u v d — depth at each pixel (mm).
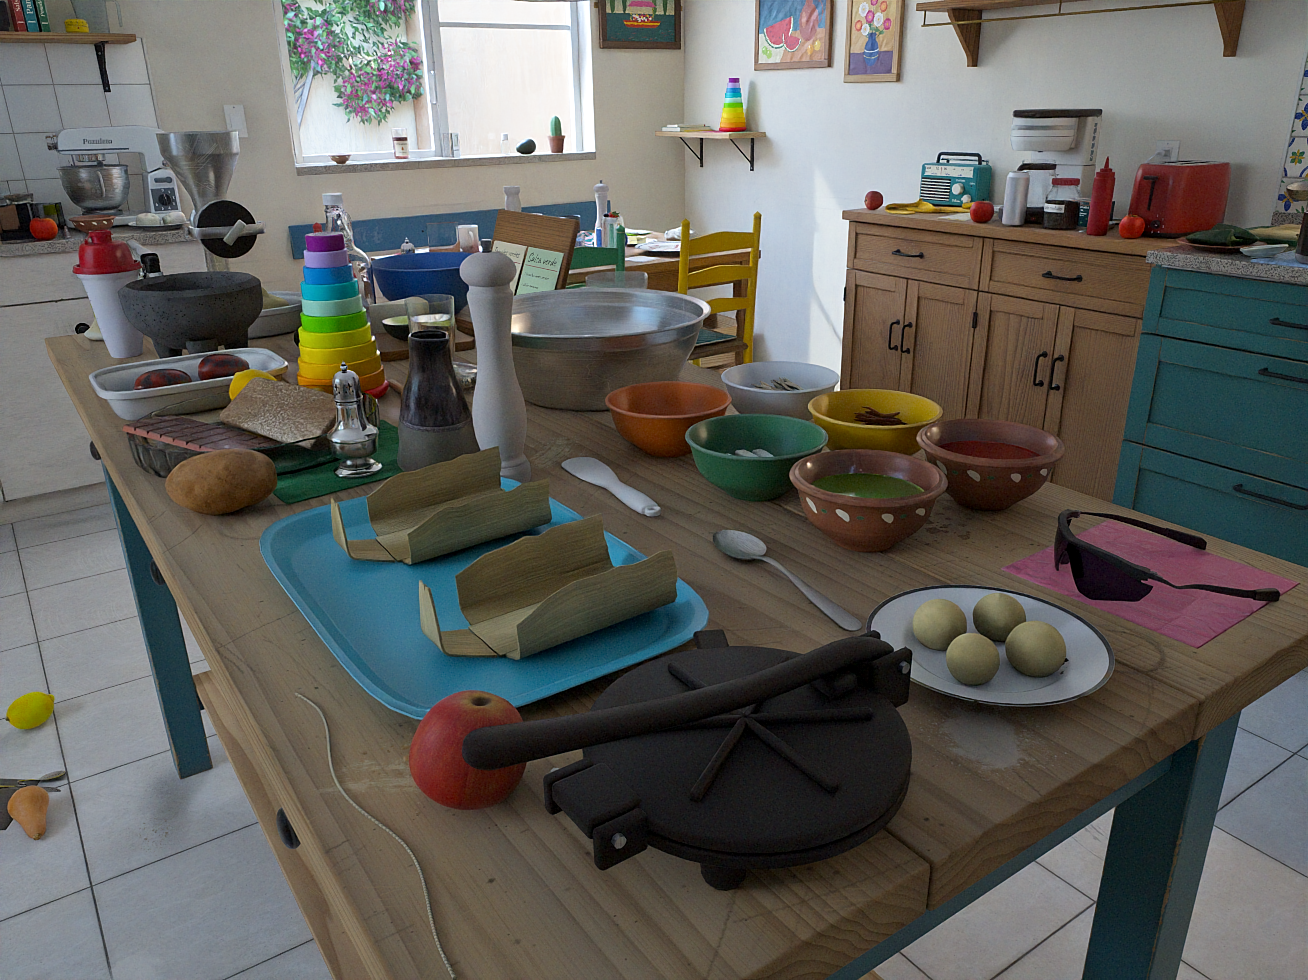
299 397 1172
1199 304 2410
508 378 1015
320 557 889
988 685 680
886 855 536
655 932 489
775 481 961
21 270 3037
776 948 478
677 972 466
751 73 4356
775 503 1002
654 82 4659
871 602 802
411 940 486
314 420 1138
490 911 503
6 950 1624
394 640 750
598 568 838
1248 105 2756
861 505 827
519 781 572
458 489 973
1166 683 688
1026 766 604
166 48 3513
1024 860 774
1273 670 725
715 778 530
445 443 1058
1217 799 917
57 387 3186
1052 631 682
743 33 4341
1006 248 3005
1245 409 2376
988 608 726
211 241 1739
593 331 1494
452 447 1063
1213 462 2463
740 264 3665
